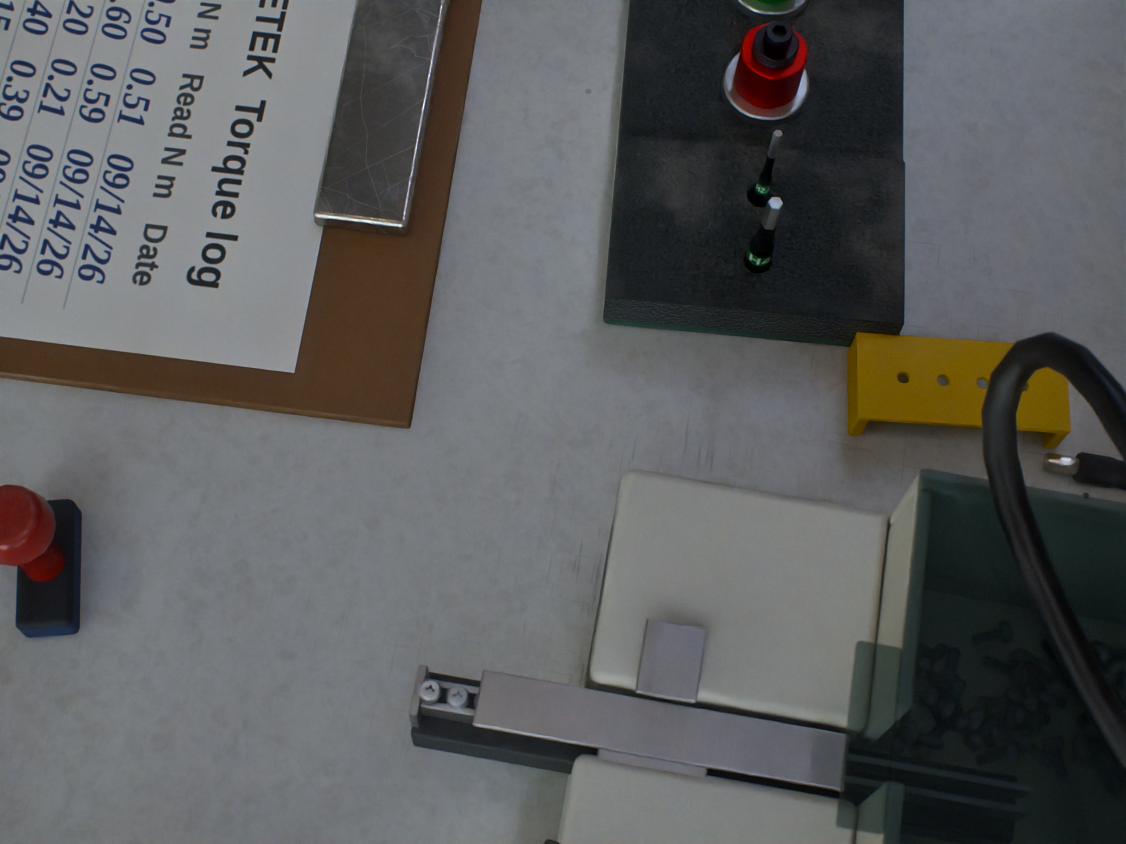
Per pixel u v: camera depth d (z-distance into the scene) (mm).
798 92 522
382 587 479
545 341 510
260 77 537
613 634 382
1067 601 348
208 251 513
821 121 524
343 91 528
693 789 369
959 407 491
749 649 381
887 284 500
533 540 486
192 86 535
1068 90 553
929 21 561
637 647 381
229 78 537
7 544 426
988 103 549
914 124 545
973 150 542
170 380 496
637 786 369
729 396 506
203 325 503
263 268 511
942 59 555
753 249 492
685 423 502
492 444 497
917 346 498
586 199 530
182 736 460
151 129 528
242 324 504
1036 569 349
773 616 385
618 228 504
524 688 377
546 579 482
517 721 374
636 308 500
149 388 495
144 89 534
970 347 498
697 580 387
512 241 523
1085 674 342
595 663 380
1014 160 541
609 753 372
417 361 502
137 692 465
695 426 502
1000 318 519
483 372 506
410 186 516
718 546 391
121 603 474
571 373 507
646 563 388
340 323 506
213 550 481
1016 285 524
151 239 514
